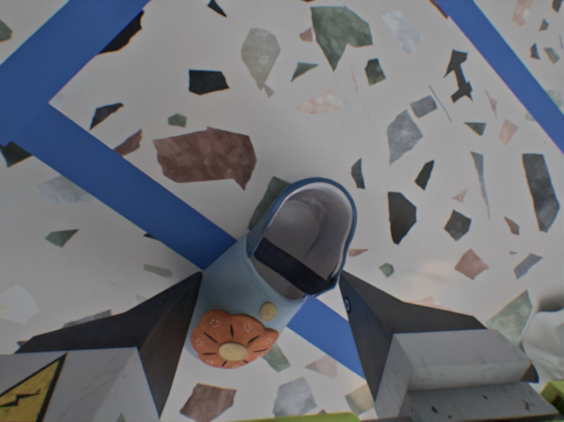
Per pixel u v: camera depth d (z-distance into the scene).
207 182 0.148
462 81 0.188
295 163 0.160
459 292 0.190
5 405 0.051
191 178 0.146
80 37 0.132
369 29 0.170
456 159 0.188
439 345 0.069
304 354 0.163
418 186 0.181
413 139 0.179
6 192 0.126
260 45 0.154
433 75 0.182
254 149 0.154
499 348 0.068
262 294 0.103
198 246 0.147
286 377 0.160
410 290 0.180
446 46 0.185
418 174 0.181
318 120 0.163
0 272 0.126
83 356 0.063
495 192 0.197
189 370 0.147
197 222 0.147
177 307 0.094
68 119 0.131
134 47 0.138
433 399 0.063
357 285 0.109
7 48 0.125
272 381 0.158
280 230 0.154
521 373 0.067
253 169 0.154
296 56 0.159
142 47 0.139
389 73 0.174
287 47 0.158
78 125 0.132
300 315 0.162
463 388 0.066
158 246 0.142
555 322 0.207
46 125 0.129
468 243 0.192
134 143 0.139
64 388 0.055
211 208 0.148
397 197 0.177
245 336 0.110
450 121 0.186
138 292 0.140
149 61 0.140
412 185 0.180
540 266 0.209
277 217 0.154
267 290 0.104
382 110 0.173
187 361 0.147
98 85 0.134
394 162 0.176
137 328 0.075
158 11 0.141
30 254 0.128
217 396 0.151
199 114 0.146
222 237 0.150
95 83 0.134
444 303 0.187
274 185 0.157
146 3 0.139
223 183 0.150
